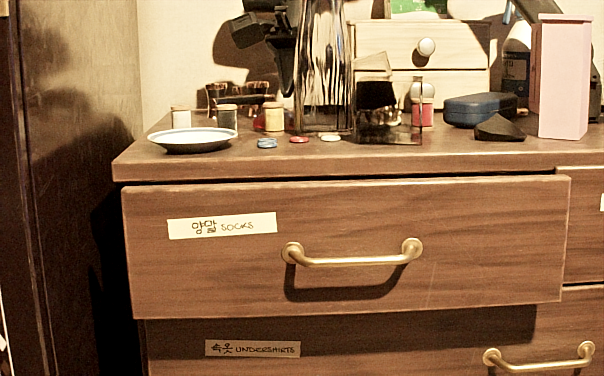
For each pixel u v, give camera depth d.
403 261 0.711
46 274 0.679
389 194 0.733
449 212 0.741
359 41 1.095
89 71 0.864
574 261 0.822
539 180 0.739
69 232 0.764
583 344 0.848
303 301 0.756
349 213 0.736
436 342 0.836
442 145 0.836
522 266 0.760
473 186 0.736
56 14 0.725
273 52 1.002
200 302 0.750
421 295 0.761
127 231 0.728
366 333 0.828
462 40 1.103
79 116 0.816
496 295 0.766
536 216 0.748
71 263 0.767
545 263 0.761
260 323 0.818
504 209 0.744
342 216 0.736
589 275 0.827
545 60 0.858
